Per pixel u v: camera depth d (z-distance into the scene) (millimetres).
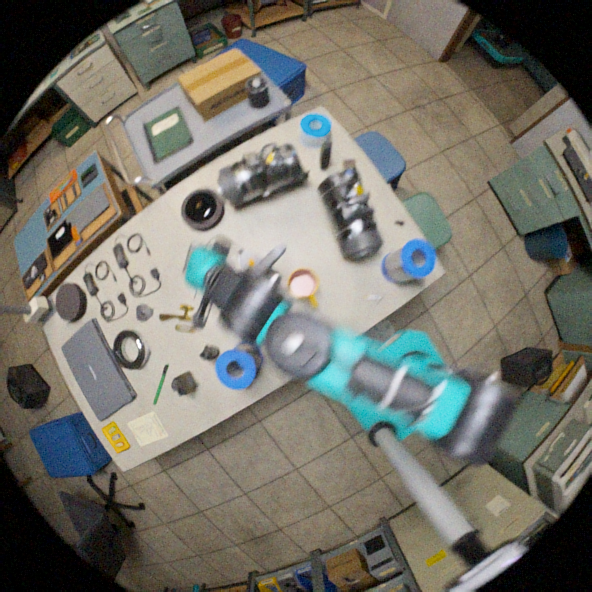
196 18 1721
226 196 888
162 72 1673
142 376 973
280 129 1019
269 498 1696
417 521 1458
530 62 1728
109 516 1641
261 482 1700
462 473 1624
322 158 919
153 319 982
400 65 1840
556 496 885
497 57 1701
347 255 887
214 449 1701
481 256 1791
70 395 1679
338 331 316
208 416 975
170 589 1615
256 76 876
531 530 804
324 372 310
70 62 1003
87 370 936
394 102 1819
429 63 1853
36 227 929
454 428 282
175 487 1680
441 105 1832
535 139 1553
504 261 1796
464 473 1610
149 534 1648
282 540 1682
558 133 1043
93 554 855
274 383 986
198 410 975
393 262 891
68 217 917
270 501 1695
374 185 1019
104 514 1219
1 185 1473
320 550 1673
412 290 1009
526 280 1797
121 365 927
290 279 925
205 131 971
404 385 306
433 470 1730
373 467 1722
